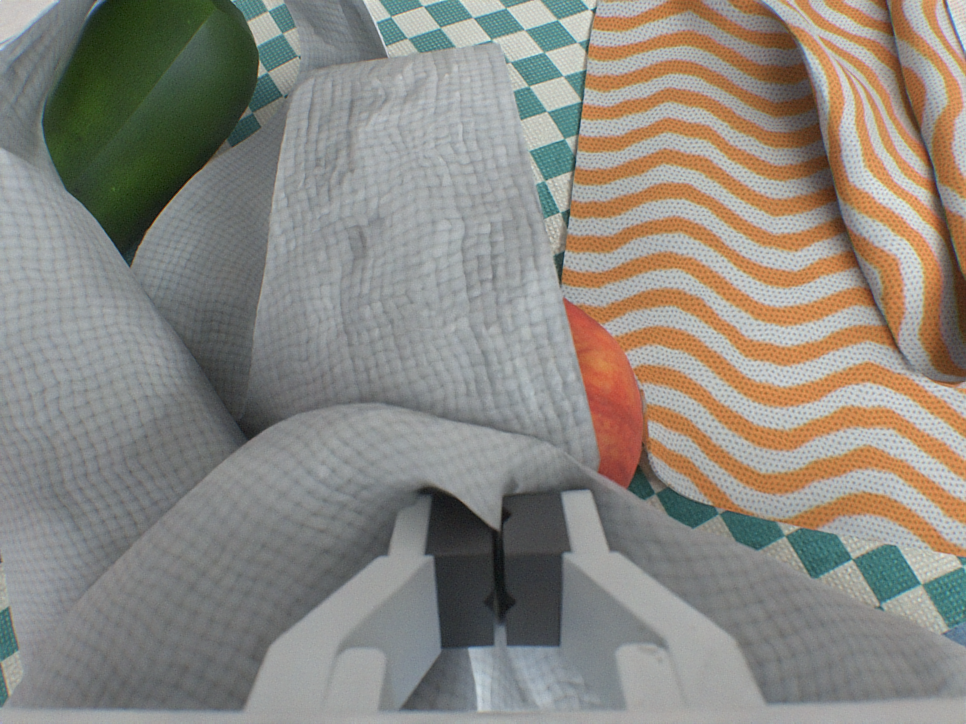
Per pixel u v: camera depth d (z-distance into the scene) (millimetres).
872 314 176
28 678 90
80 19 144
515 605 87
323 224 121
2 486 117
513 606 87
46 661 88
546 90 207
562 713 52
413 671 84
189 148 176
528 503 94
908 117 191
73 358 115
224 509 88
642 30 209
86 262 122
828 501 162
